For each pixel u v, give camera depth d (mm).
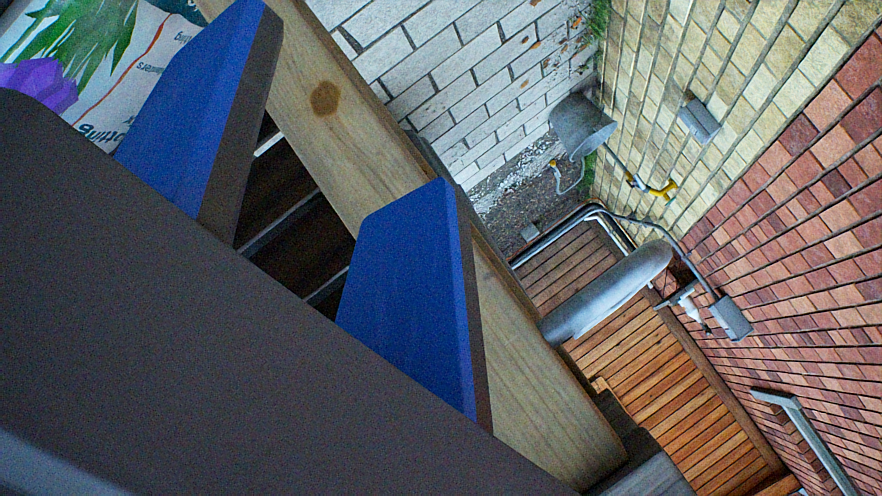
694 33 1820
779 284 2533
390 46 1727
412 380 69
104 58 677
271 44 102
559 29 2270
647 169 3237
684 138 2479
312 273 914
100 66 681
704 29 1749
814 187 1755
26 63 621
